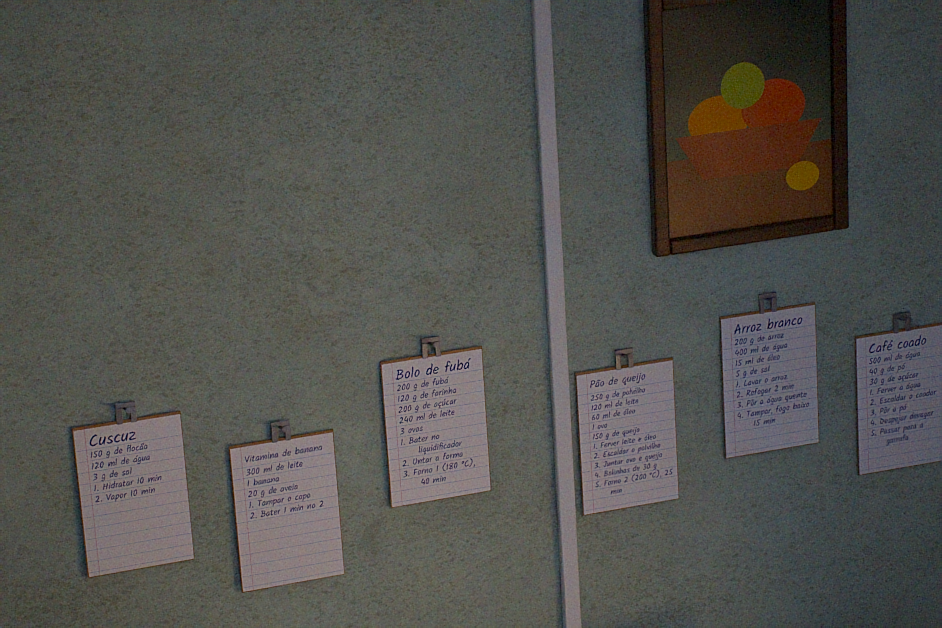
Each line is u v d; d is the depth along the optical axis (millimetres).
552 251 3070
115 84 2879
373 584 3130
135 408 2979
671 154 3083
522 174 3045
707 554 3250
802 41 3092
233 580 3076
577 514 3184
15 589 3001
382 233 3015
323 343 3030
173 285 2959
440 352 3068
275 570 3080
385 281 3032
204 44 2896
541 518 3171
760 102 3098
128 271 2939
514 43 3000
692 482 3218
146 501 3011
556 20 3007
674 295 3143
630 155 3078
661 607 3251
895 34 3136
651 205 3095
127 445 2988
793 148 3127
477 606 3178
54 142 2876
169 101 2901
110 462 2987
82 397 2963
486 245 3056
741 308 3174
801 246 3175
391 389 3063
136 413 2987
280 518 3065
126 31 2867
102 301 2940
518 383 3115
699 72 3064
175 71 2894
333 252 3004
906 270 3225
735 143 3103
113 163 2902
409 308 3049
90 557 3009
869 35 3126
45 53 2848
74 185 2896
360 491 3093
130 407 2976
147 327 2963
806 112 3118
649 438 3177
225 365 3002
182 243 2949
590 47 3028
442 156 3011
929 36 3149
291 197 2972
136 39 2872
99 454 2981
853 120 3150
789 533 3276
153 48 2880
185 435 3011
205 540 3052
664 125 3062
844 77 3112
